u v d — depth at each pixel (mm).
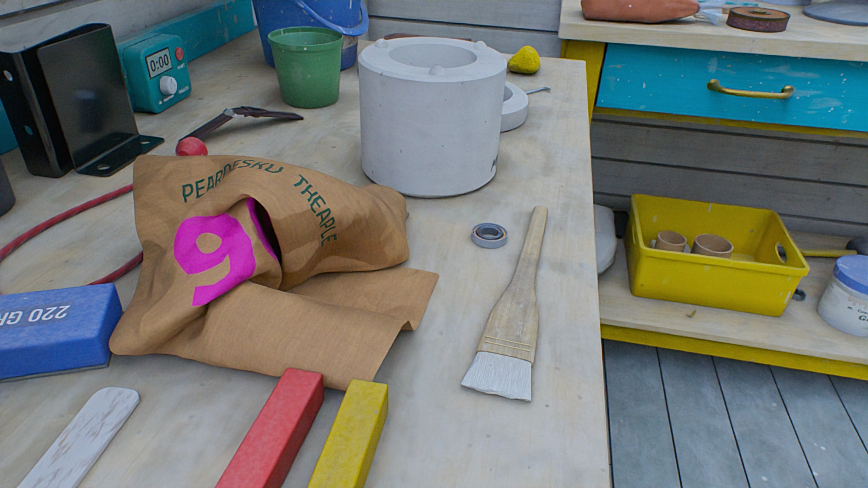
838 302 1427
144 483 300
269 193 352
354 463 288
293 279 405
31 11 640
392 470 311
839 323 1439
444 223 524
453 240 501
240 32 1012
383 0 1724
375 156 557
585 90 851
